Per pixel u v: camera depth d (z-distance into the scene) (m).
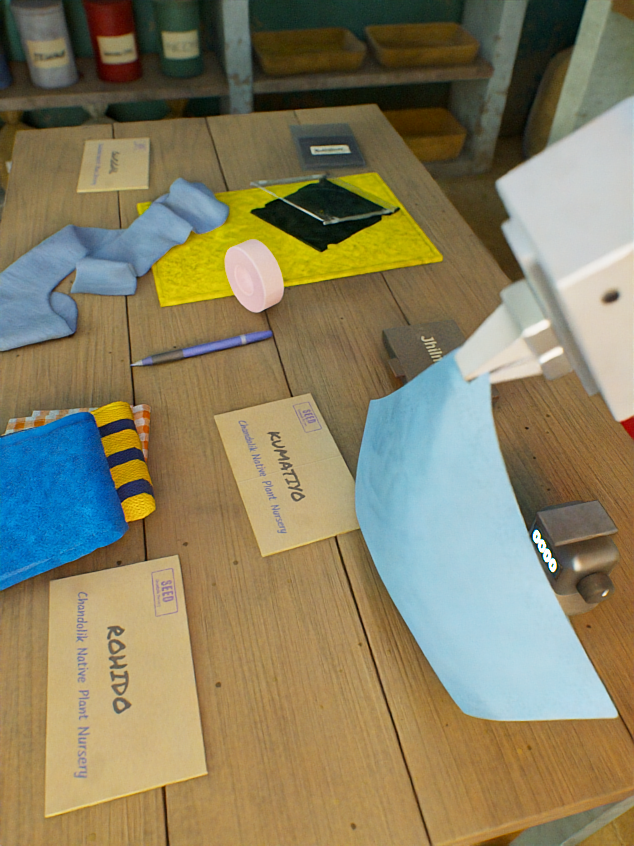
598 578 0.421
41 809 0.363
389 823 0.363
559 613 0.310
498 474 0.291
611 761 0.387
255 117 1.016
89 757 0.379
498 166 2.600
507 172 2.566
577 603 0.451
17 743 0.386
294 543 0.482
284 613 0.447
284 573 0.468
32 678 0.413
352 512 0.503
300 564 0.474
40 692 0.407
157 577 0.461
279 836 0.357
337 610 0.450
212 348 0.627
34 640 0.430
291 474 0.527
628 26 1.960
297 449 0.545
